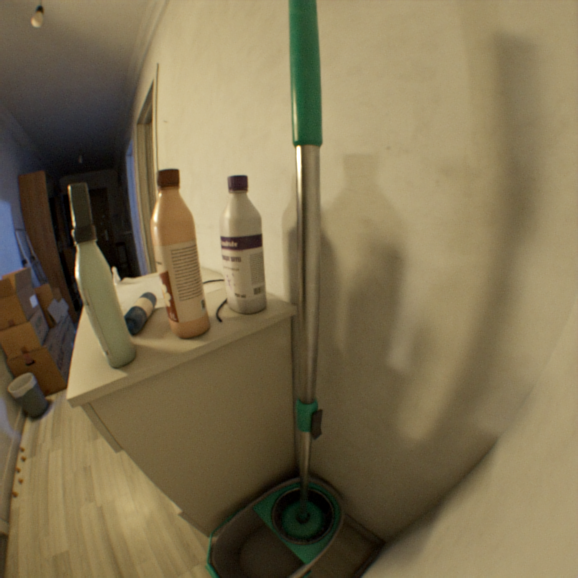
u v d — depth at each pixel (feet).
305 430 1.067
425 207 0.830
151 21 2.214
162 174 0.923
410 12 0.462
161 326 1.318
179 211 0.980
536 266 0.556
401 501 1.373
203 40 1.498
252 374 1.551
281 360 1.727
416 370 1.078
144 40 2.699
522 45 0.278
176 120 2.443
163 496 2.349
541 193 0.470
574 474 0.198
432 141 0.700
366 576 1.196
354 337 1.344
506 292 0.669
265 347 1.568
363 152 0.942
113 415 0.902
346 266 1.243
